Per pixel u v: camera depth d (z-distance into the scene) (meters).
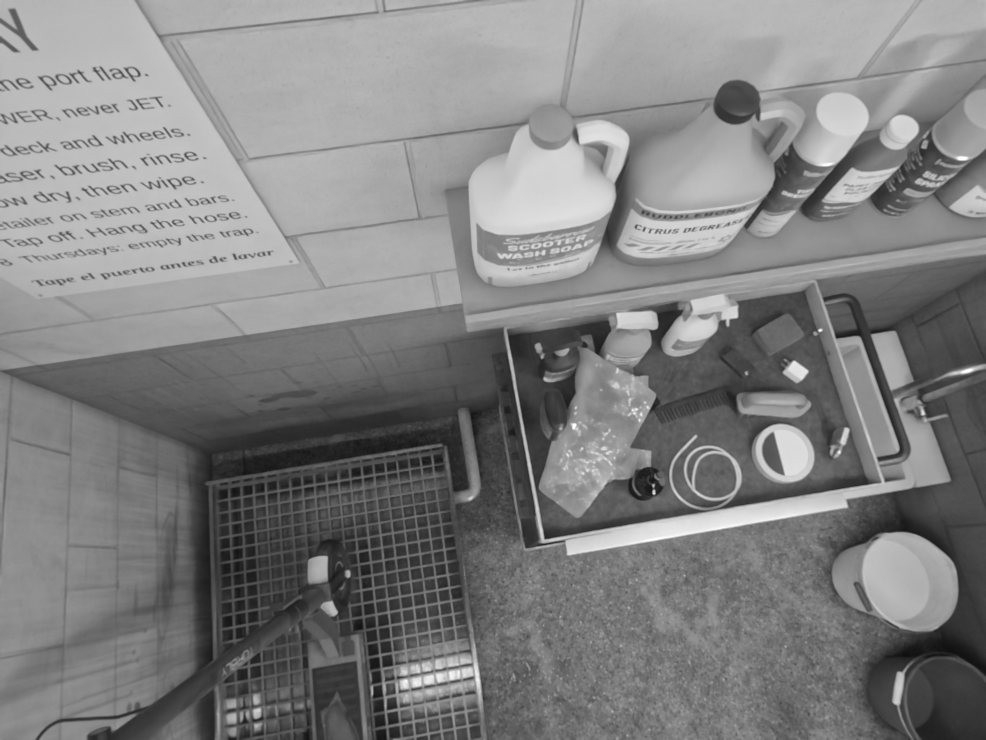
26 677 1.292
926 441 2.083
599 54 0.767
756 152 0.772
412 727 2.064
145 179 0.840
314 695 1.798
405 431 2.384
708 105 0.894
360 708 1.775
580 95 0.830
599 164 0.780
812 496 1.400
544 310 0.903
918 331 2.096
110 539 1.640
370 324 1.433
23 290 1.052
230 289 1.172
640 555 2.270
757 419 1.499
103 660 1.541
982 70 0.928
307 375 1.692
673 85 0.842
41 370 1.377
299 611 1.610
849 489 1.406
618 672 2.160
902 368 2.154
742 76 0.849
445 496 2.276
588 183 0.757
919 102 0.976
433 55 0.725
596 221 0.793
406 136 0.849
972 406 1.926
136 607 1.712
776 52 0.817
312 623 1.708
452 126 0.845
